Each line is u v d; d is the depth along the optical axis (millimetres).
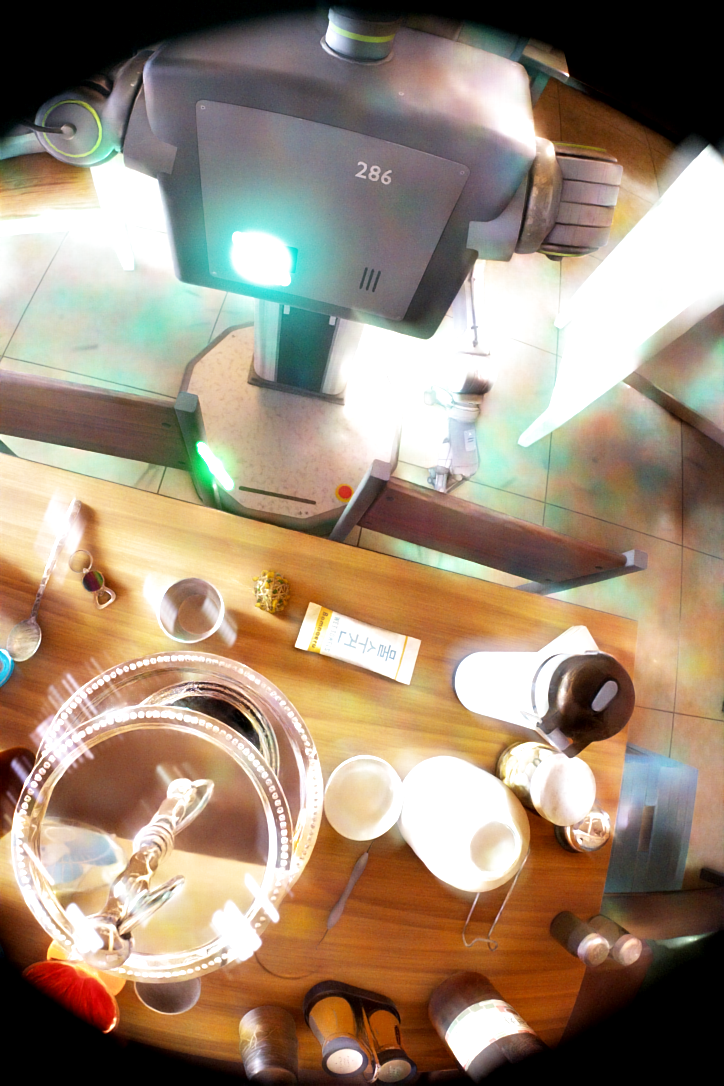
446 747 611
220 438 1114
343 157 396
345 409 1193
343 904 536
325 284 560
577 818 513
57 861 323
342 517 686
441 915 564
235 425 1128
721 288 804
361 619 624
